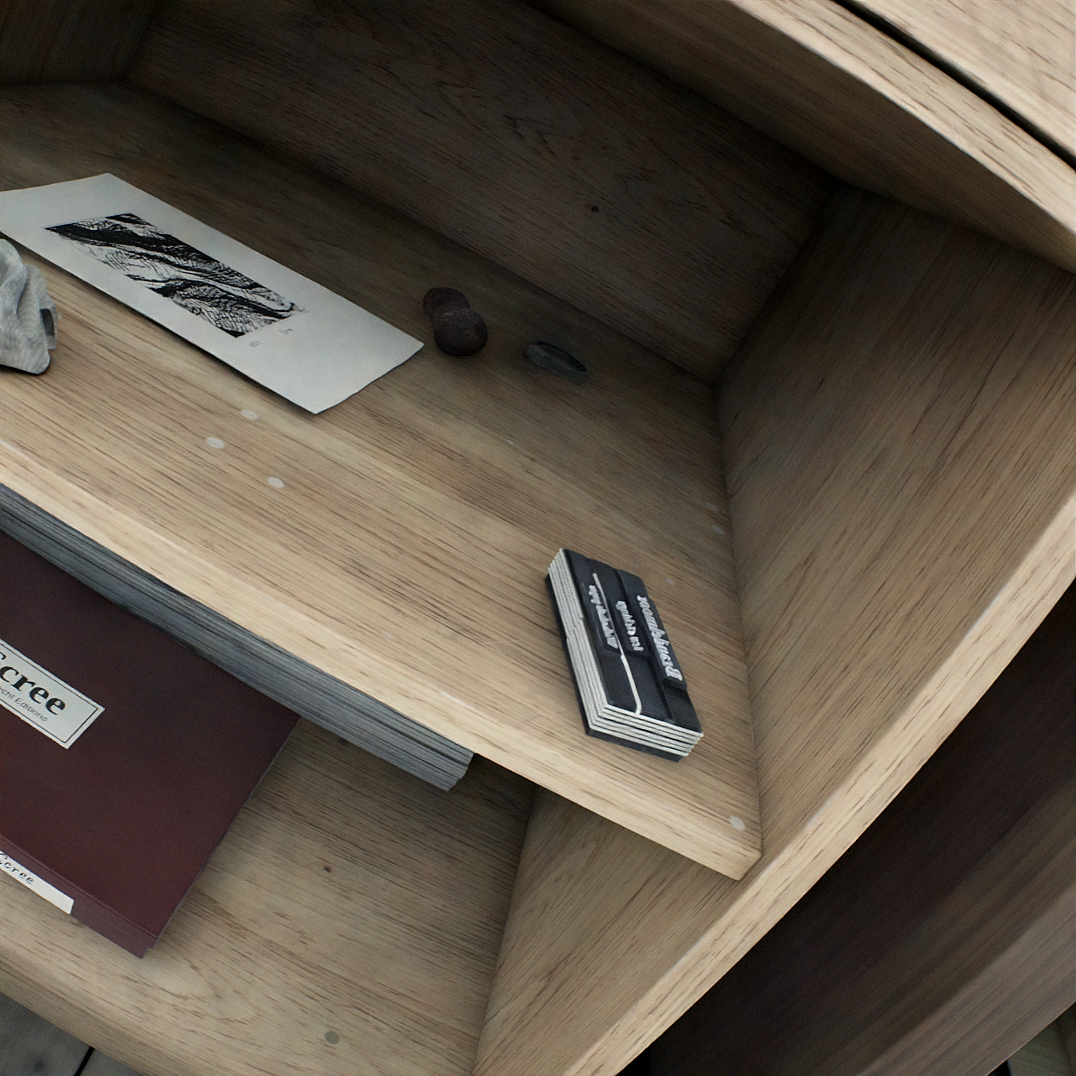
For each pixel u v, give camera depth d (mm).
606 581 476
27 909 507
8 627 629
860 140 431
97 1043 564
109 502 363
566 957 543
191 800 601
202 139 895
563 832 695
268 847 652
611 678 404
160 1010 504
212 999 529
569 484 611
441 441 568
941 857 496
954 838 494
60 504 363
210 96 980
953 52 250
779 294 963
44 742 570
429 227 1018
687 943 409
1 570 669
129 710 634
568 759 381
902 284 595
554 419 697
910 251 611
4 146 625
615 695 395
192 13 941
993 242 475
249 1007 538
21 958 483
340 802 724
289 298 636
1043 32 242
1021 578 318
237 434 456
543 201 994
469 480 543
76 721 599
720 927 395
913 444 459
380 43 941
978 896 429
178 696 670
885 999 451
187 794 603
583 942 531
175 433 428
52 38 791
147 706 646
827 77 296
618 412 789
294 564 394
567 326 943
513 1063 520
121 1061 568
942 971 422
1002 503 349
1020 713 496
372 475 491
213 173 809
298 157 1000
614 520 600
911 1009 426
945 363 467
